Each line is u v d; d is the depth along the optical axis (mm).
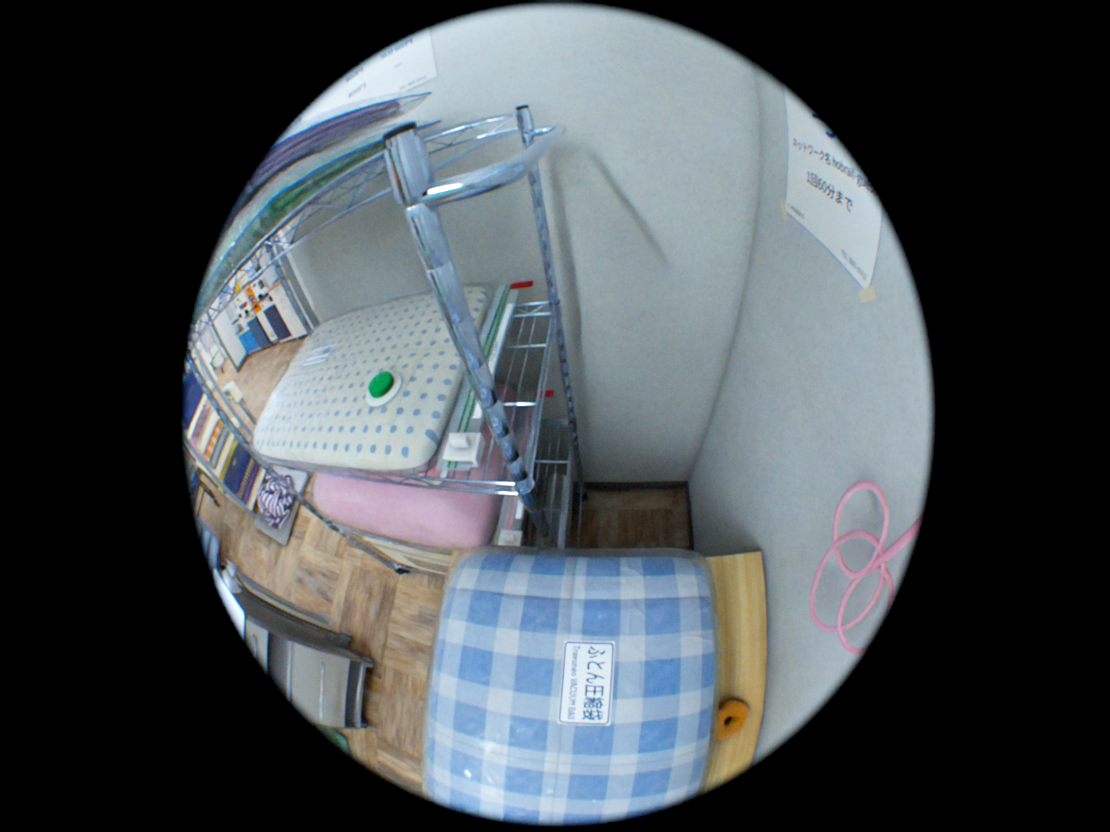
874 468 263
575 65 389
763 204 520
